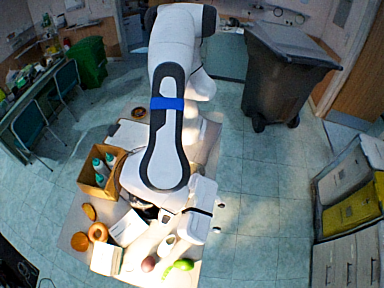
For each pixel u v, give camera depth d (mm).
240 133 2057
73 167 1646
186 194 431
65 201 1395
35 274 838
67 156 1724
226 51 2276
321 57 1295
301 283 1037
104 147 776
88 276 1000
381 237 506
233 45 2182
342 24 1473
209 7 380
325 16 1800
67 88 1830
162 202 408
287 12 1970
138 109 1105
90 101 2260
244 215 1464
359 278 532
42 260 962
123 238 593
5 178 1389
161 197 406
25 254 930
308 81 1491
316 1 1668
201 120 969
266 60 1436
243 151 1898
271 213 1474
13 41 1919
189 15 331
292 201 1544
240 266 1181
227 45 2199
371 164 806
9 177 1414
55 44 2807
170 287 535
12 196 1274
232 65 2438
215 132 1020
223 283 1092
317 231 1248
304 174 1736
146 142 967
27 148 1266
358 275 553
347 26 1394
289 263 1170
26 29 2104
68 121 2075
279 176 1718
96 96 2419
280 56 1159
